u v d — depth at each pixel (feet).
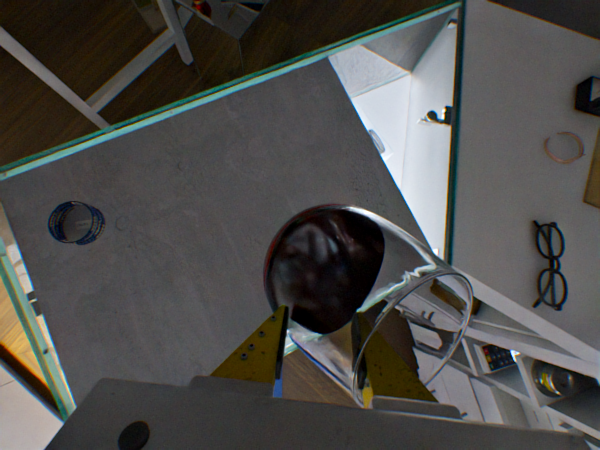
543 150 1.567
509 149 1.550
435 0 5.517
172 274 1.293
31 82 4.580
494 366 2.686
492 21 1.684
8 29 4.696
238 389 0.307
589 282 1.460
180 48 4.445
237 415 0.222
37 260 1.256
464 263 1.421
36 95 4.552
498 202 1.492
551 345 1.868
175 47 4.893
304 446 0.205
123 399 0.228
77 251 1.276
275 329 0.400
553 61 1.672
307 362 4.224
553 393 2.156
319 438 0.210
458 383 3.151
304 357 4.232
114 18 4.888
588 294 1.449
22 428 3.192
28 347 3.953
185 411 0.222
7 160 4.347
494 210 1.483
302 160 1.437
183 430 0.210
